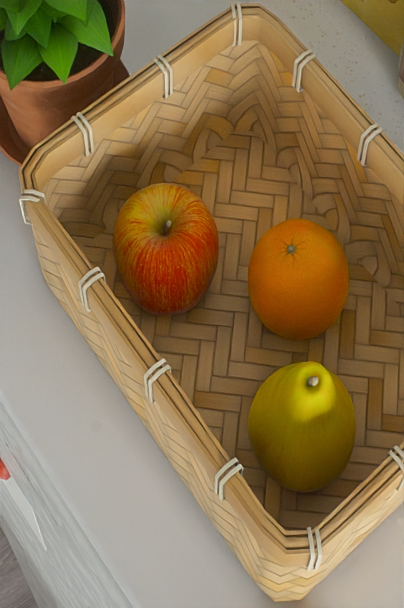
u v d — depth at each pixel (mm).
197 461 652
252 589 697
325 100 736
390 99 863
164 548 709
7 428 772
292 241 723
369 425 739
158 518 717
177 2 904
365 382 753
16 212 816
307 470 670
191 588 697
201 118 819
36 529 1004
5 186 826
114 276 787
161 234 742
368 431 738
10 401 751
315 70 735
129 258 728
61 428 743
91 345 749
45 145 708
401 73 849
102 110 720
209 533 713
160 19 896
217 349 763
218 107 825
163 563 704
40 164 701
